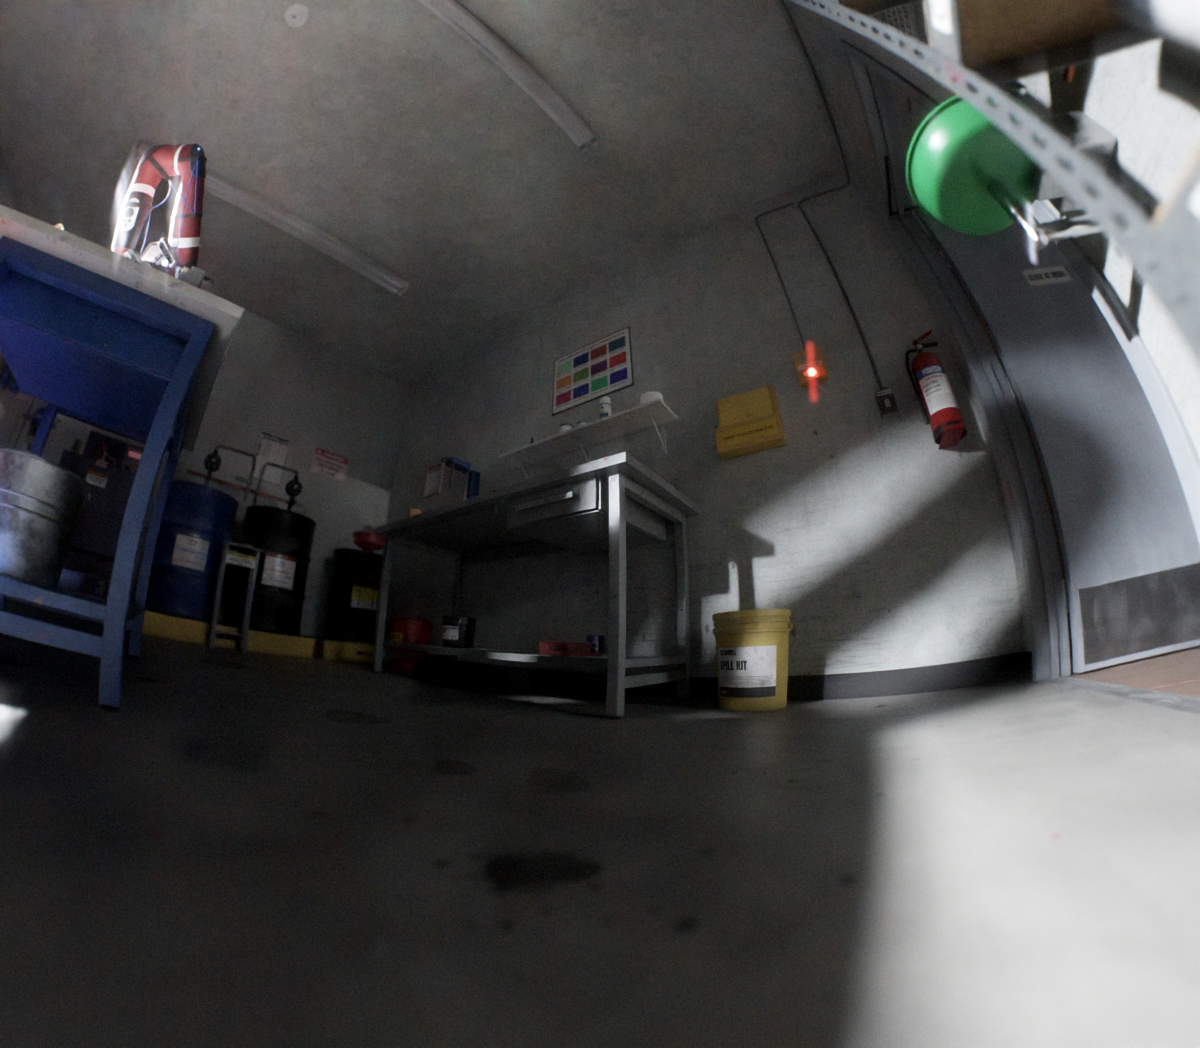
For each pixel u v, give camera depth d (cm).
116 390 70.6
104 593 171.7
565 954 20.4
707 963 17.9
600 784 62.3
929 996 8.2
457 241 264.6
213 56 97.3
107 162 126.3
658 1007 14.2
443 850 36.2
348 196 218.0
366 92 149.0
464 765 69.8
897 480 140.2
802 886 25.4
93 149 112.0
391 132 177.5
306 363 356.2
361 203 225.2
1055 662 71.2
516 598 263.2
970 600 110.5
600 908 26.7
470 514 204.5
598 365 267.4
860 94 86.1
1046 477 84.1
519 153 198.3
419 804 48.4
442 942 20.7
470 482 294.0
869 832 31.9
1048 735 36.5
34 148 85.6
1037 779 25.9
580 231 255.6
